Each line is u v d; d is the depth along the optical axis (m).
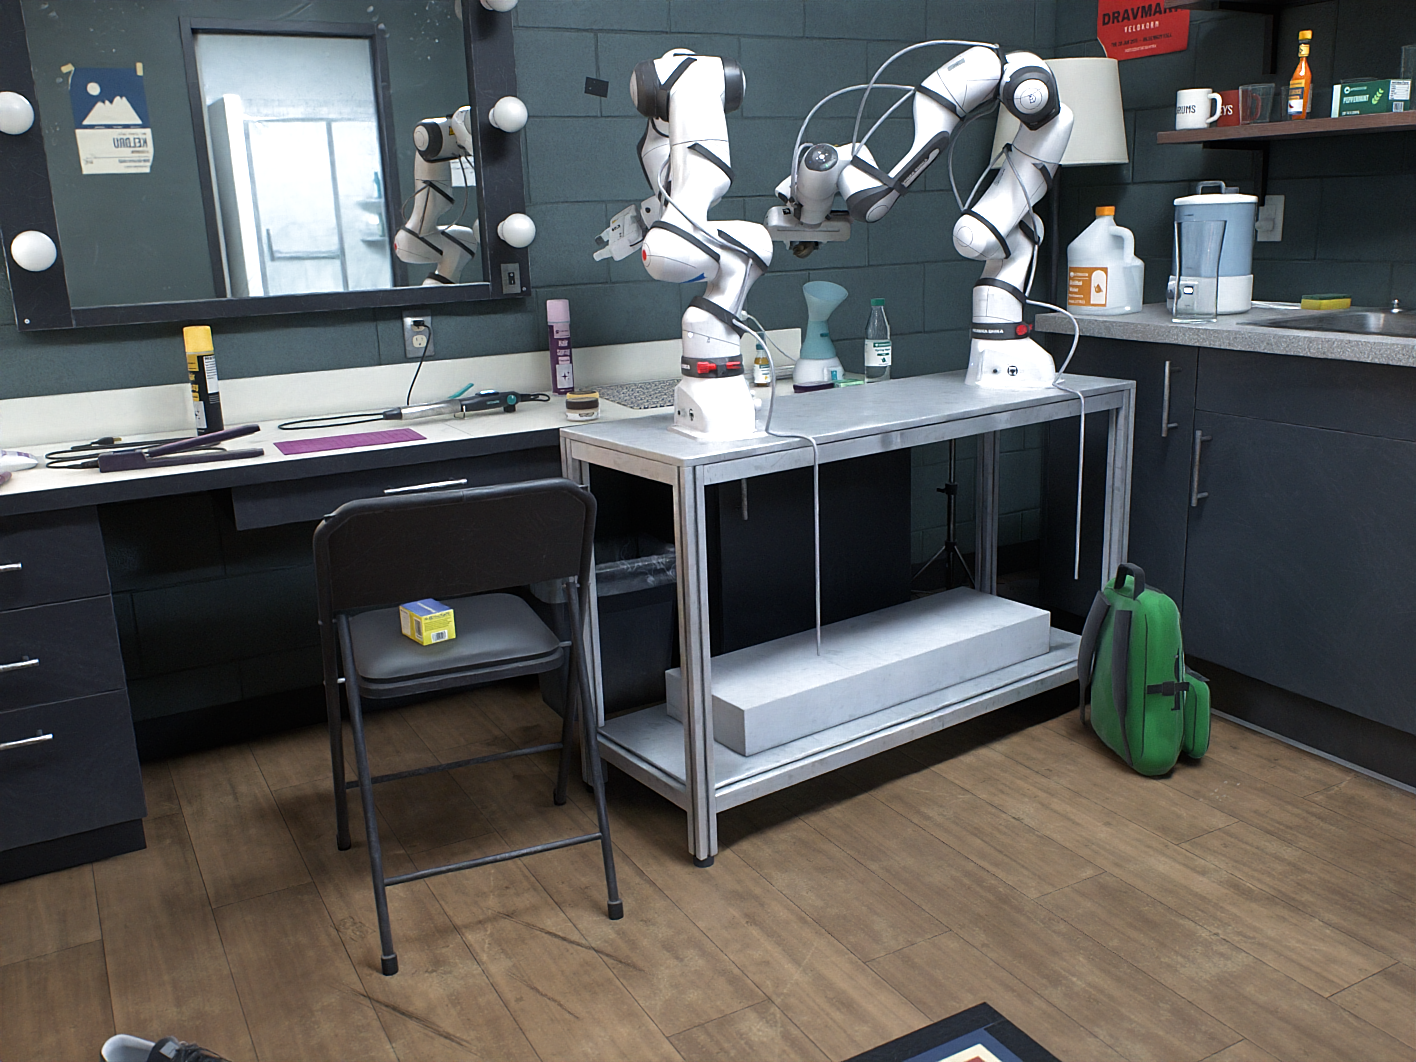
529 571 2.133
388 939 2.044
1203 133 3.031
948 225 3.698
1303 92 2.810
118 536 2.774
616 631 3.012
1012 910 2.165
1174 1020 1.862
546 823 2.533
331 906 2.255
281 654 3.003
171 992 2.019
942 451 3.863
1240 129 2.940
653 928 2.149
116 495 2.246
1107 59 3.363
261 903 2.273
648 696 3.113
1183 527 2.861
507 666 2.169
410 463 2.495
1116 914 2.141
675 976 2.013
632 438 2.340
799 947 2.079
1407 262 2.903
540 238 3.102
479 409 2.802
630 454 2.283
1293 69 3.081
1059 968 1.998
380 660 2.142
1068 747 2.795
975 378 2.828
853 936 2.105
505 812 2.586
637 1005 1.943
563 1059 1.825
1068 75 3.338
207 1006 1.979
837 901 2.212
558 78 3.042
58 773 2.321
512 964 2.061
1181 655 2.572
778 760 2.434
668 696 2.653
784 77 3.337
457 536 2.020
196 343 2.607
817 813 2.534
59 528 2.238
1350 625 2.525
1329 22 2.981
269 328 2.838
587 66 3.071
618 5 3.077
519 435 2.594
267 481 2.368
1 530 2.194
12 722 2.266
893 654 2.694
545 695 3.126
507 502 2.012
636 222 2.880
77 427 2.673
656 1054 1.829
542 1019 1.917
